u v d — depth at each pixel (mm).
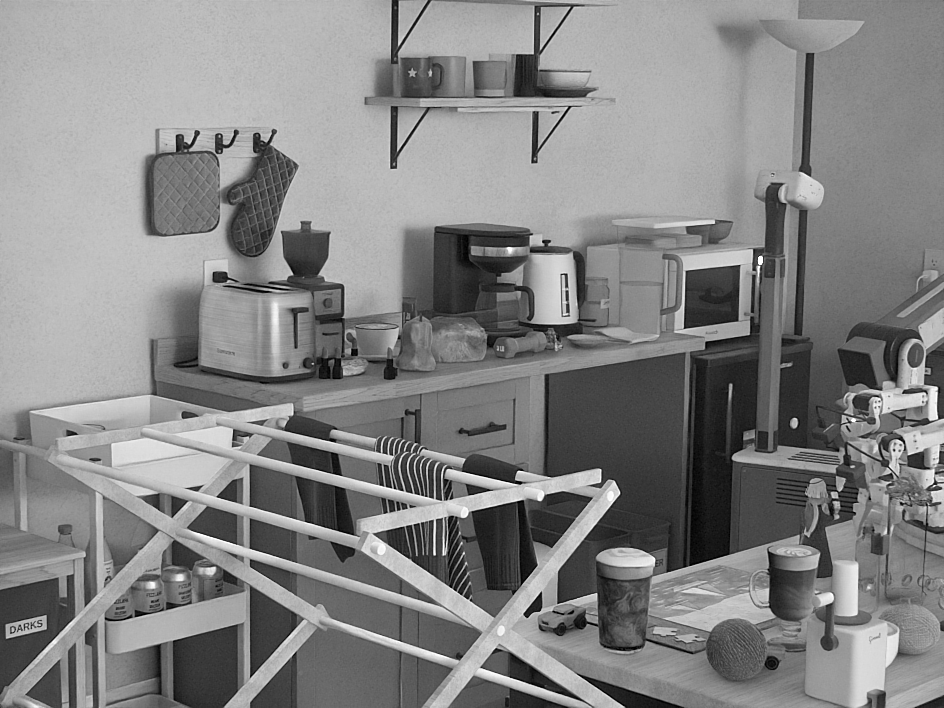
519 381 4351
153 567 4094
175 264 4243
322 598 4001
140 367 4208
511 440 4368
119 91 4080
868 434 3175
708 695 2536
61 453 2507
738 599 2967
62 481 3825
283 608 3971
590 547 4701
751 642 2556
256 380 3994
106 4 4029
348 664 4080
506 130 4959
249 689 2808
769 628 2839
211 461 3876
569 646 2736
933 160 5542
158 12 4127
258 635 4043
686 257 4917
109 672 4249
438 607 2291
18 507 3918
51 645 2551
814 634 2511
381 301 4711
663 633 2782
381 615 4133
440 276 4625
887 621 2710
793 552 2726
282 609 3974
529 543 2445
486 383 4273
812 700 2517
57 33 3952
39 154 3956
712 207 5634
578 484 2327
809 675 2524
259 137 4347
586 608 2905
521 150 5009
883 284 5706
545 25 5017
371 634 2798
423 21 4698
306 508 2735
